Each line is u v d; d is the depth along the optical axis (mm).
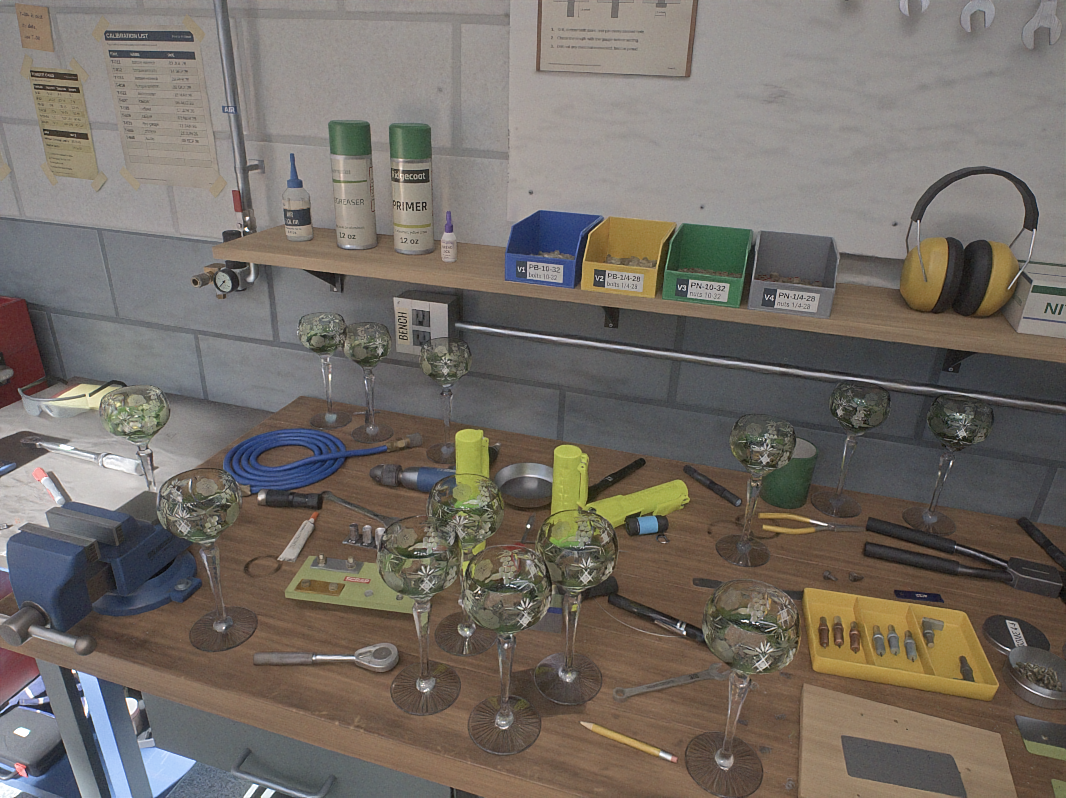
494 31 1138
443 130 1223
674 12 1022
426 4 1151
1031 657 886
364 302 1398
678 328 1240
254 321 1490
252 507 1141
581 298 1052
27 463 1332
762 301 979
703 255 1139
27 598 819
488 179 1233
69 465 1331
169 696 851
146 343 1601
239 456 1266
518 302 1305
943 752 750
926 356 1140
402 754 768
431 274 1106
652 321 1247
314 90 1261
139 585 918
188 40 1290
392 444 1305
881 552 1061
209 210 1417
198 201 1417
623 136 1113
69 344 1671
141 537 910
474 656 874
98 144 1433
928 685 842
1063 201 981
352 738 782
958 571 1034
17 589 821
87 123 1419
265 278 1443
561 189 1172
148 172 1422
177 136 1372
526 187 1187
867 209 1055
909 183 1026
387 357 1432
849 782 715
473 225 1273
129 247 1511
